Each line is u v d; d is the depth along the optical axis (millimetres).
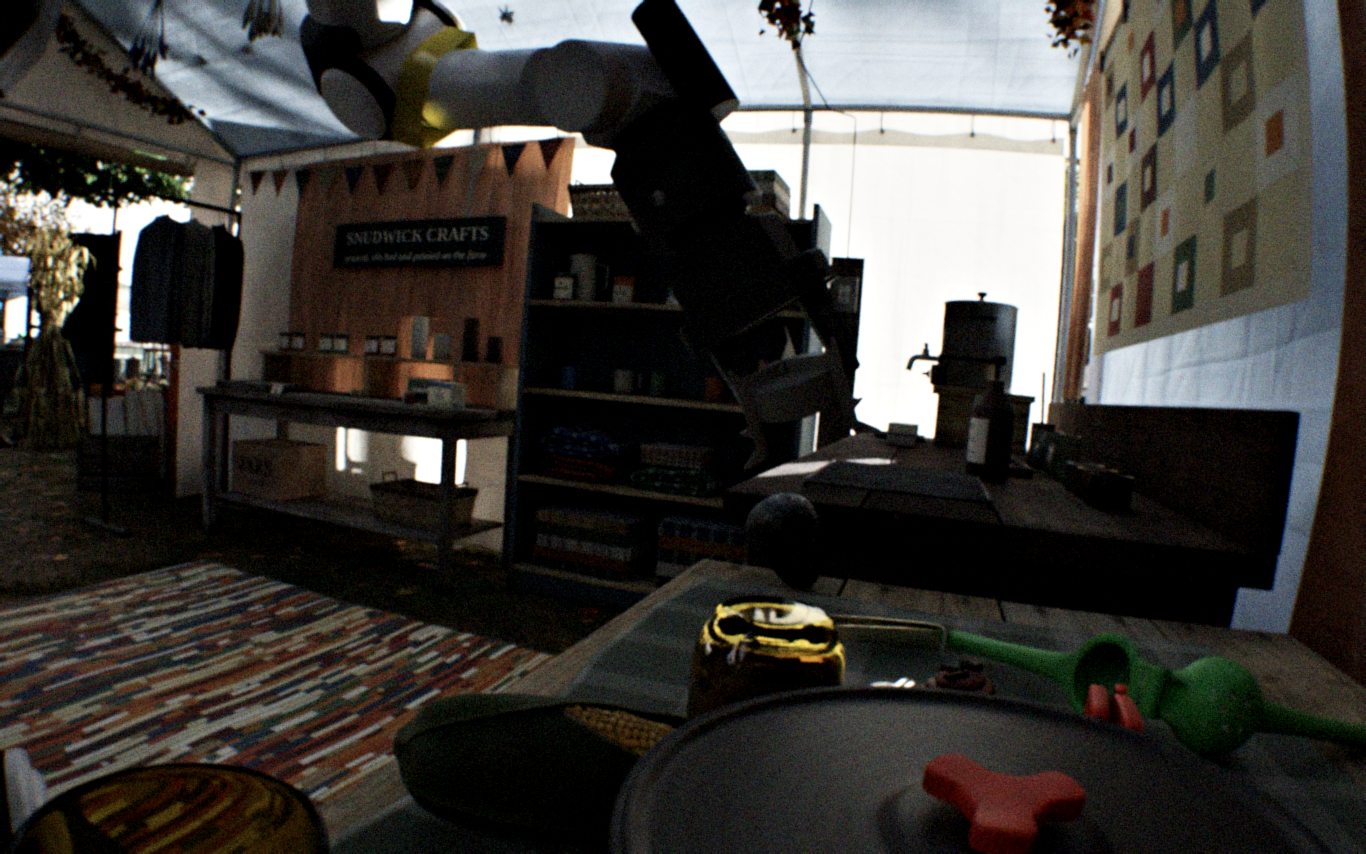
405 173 3715
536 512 3159
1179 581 767
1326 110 766
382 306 3842
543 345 3207
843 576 904
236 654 2147
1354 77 600
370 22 557
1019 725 202
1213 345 1220
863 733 196
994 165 2821
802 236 2876
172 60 3364
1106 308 1849
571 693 455
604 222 2929
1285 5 727
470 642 2518
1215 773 164
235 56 3287
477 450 3745
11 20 290
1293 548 856
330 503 3555
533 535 3311
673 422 3256
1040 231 2790
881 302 3031
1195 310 1140
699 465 2926
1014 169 2803
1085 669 461
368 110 594
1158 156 1368
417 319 3500
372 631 2509
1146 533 798
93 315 6408
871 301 3044
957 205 2893
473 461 3761
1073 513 923
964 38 2488
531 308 3074
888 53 2663
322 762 1619
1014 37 2417
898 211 2977
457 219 3598
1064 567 813
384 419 3066
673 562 2947
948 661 554
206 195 4062
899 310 3012
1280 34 749
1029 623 666
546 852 292
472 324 3403
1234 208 960
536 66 545
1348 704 452
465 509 3339
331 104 614
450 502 2980
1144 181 1477
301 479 3606
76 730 1521
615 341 3320
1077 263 2318
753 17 2660
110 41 3235
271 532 3704
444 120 608
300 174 3974
